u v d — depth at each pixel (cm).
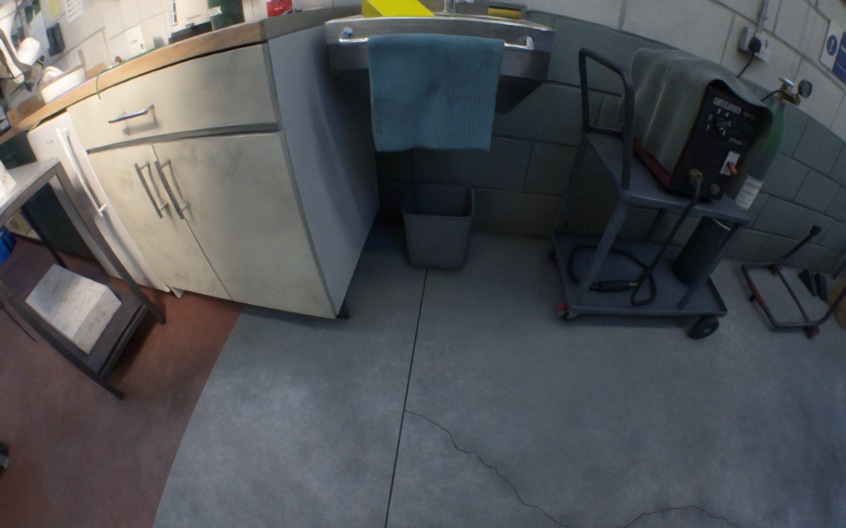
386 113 57.6
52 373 65.0
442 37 48.1
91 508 38.5
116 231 78.4
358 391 85.8
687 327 101.9
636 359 93.4
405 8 57.4
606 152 81.1
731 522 46.5
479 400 85.2
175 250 79.5
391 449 74.0
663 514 55.0
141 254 85.5
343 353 94.7
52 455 43.1
